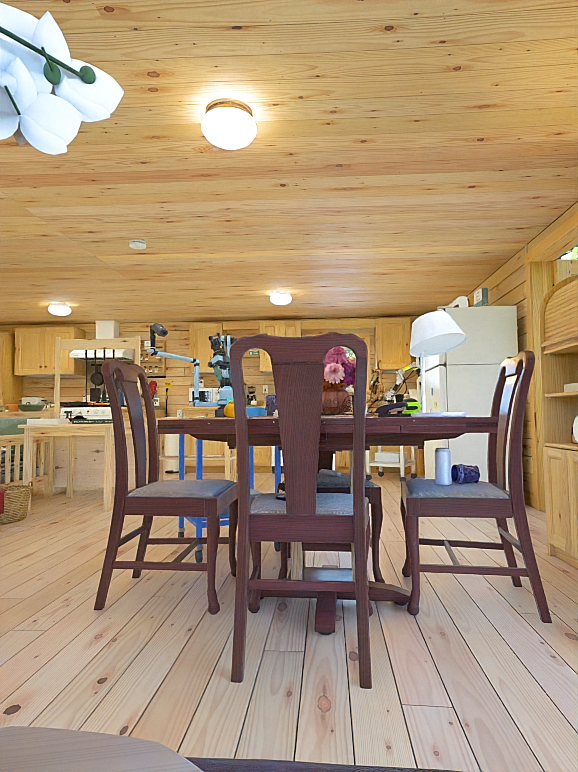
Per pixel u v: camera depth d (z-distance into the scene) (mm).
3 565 2588
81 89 343
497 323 4129
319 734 1191
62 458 4916
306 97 2184
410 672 1466
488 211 3418
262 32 1827
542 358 2714
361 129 2426
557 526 2558
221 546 2868
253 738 1179
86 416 6522
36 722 1263
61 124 331
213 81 2082
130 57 1950
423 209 3362
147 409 2374
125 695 1366
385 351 6592
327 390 2030
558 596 2076
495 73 2063
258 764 1079
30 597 2119
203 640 1680
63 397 7255
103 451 4887
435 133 2473
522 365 1977
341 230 3715
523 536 1847
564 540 2479
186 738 1184
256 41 1868
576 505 2348
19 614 1941
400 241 3965
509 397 2017
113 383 2009
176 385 7128
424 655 1567
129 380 2193
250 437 1869
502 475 2013
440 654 1574
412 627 1768
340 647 1619
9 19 336
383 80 2085
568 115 2362
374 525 2162
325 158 2687
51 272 4749
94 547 2897
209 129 2226
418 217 3495
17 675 1489
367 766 1072
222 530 3268
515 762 1105
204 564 1925
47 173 2849
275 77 2058
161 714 1277
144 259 4360
